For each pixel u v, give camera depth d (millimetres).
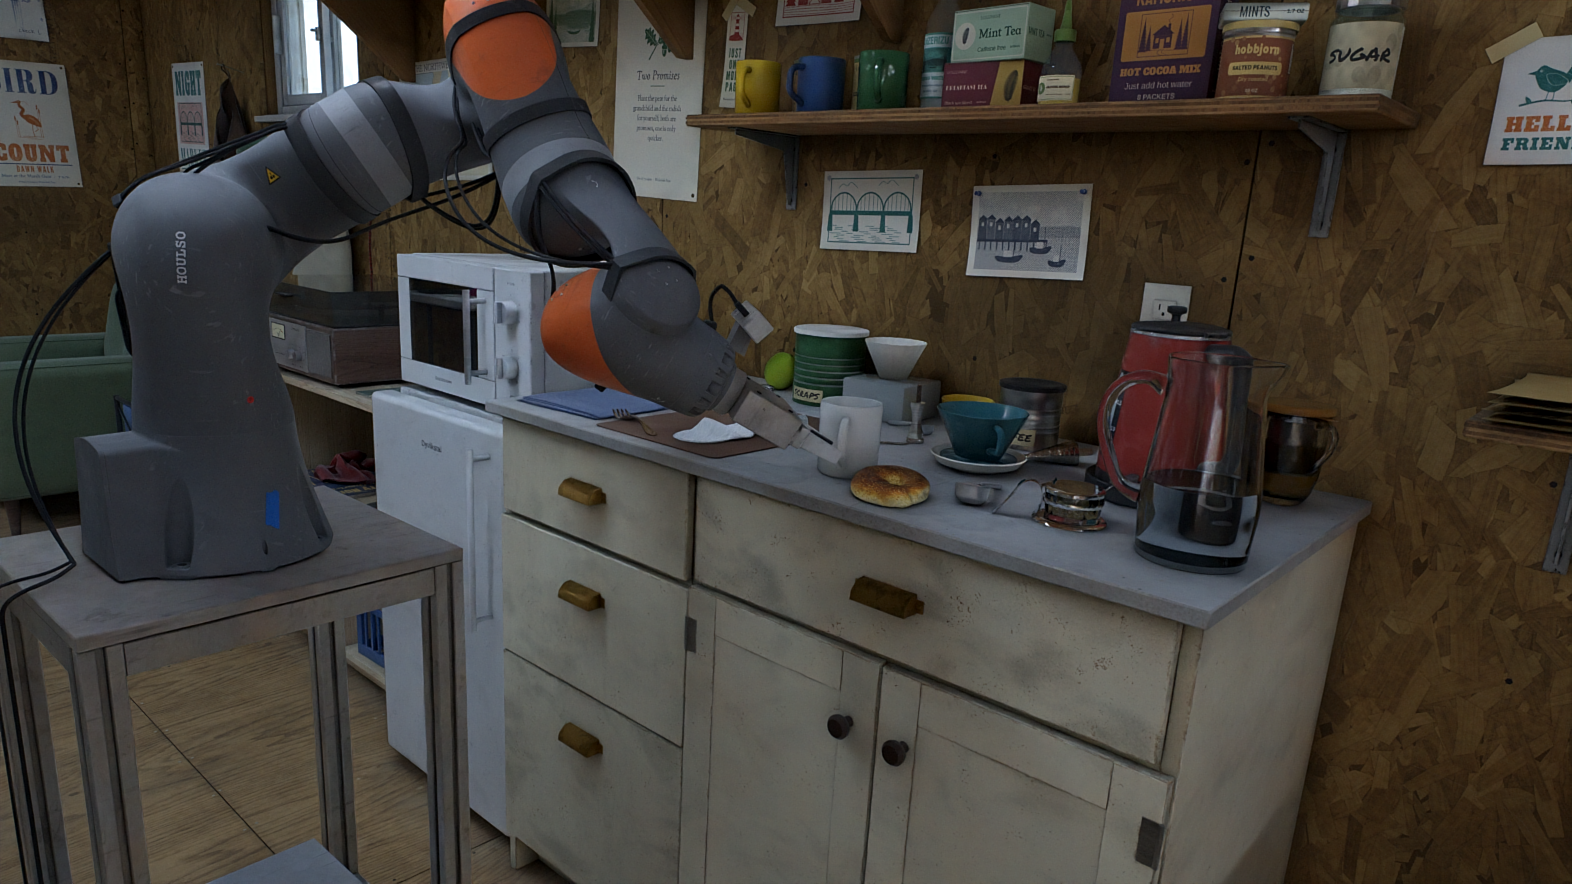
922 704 1166
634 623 1517
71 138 4024
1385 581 1352
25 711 1265
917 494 1198
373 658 2541
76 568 1154
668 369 1079
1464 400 1262
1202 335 1199
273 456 1193
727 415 1656
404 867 1898
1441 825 1350
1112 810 1021
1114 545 1092
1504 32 1182
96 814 1029
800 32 1872
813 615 1265
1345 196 1316
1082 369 1597
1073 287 1587
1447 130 1233
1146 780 991
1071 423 1624
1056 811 1068
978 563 1089
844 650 1238
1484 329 1237
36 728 1272
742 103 1795
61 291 4106
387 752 2284
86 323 4192
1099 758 1022
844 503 1195
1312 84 1323
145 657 1033
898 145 1765
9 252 3955
